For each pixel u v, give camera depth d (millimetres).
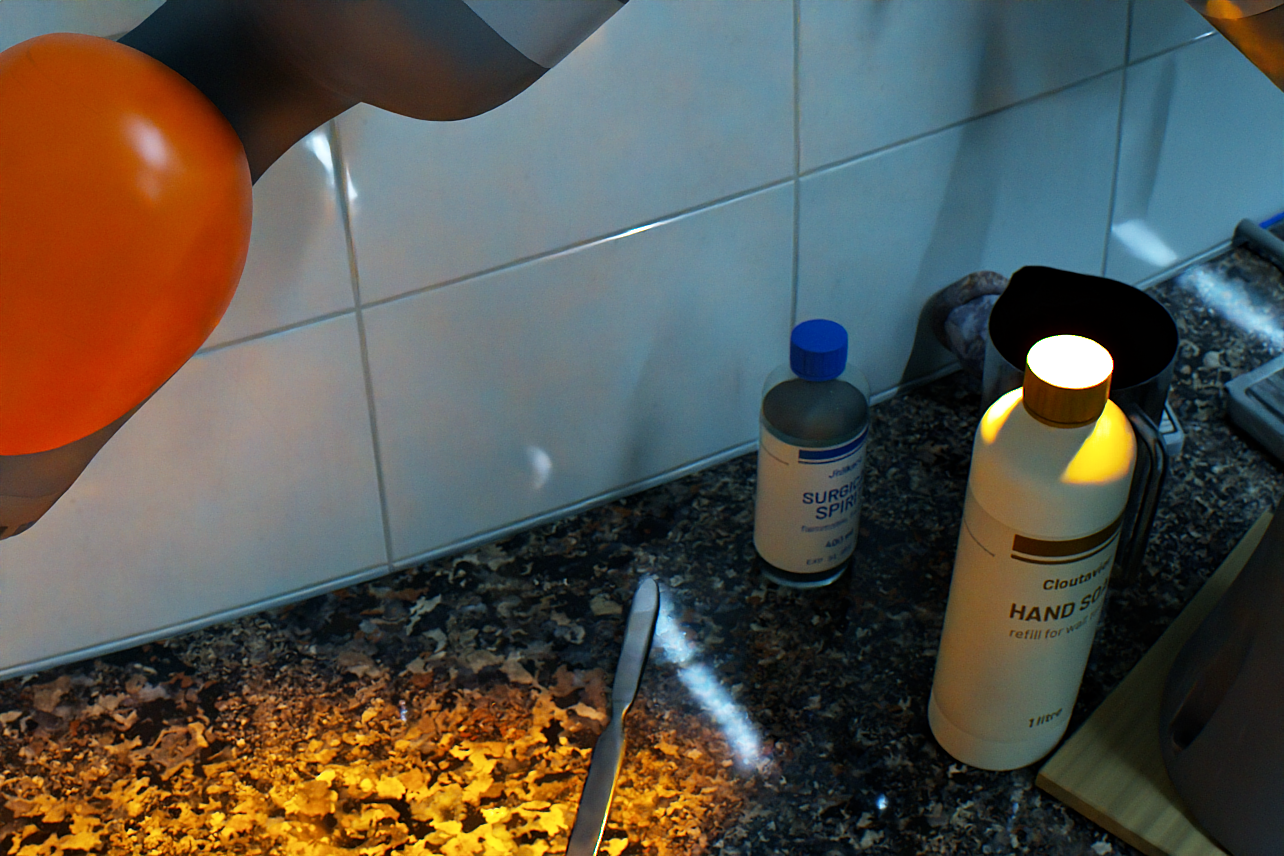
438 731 836
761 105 908
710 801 742
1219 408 899
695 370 972
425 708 855
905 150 946
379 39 480
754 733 777
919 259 983
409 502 961
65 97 514
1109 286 807
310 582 969
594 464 983
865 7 899
